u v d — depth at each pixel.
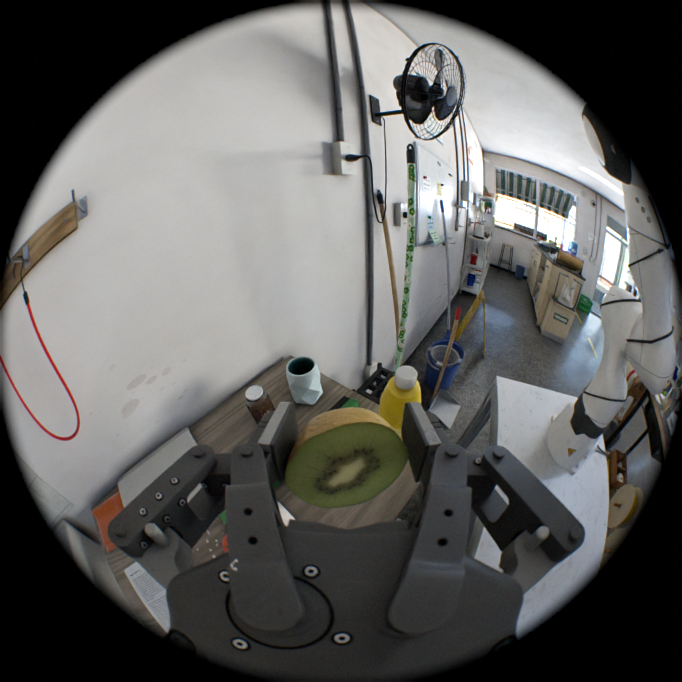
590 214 1.572
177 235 0.313
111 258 0.210
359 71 0.314
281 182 0.439
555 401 0.395
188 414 0.464
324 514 0.313
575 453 0.219
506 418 0.400
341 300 0.818
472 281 2.778
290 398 0.545
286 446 0.091
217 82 0.136
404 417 0.108
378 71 0.361
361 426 0.083
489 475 0.054
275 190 0.439
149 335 0.335
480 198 2.852
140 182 0.188
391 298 1.147
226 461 0.067
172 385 0.410
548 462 0.273
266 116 0.294
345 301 0.840
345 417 0.088
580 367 1.466
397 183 0.813
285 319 0.640
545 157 1.423
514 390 0.461
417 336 1.799
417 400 0.304
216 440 0.438
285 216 0.498
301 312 0.681
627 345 0.111
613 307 0.147
